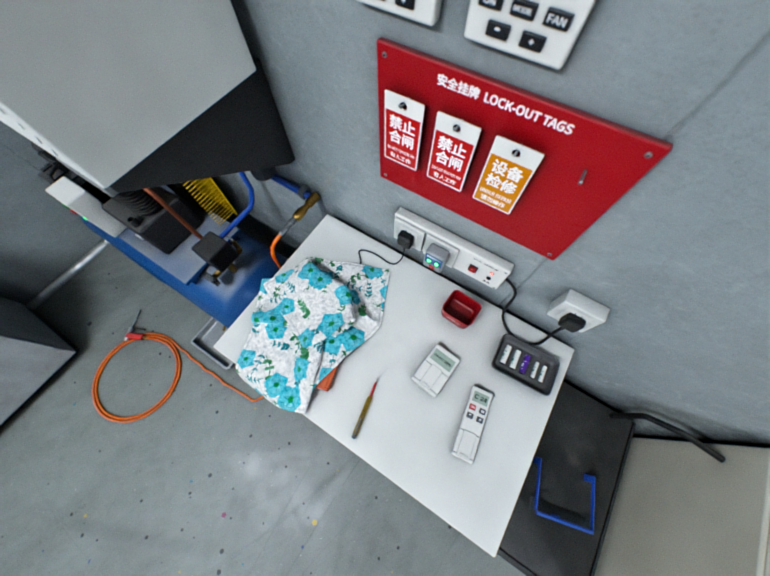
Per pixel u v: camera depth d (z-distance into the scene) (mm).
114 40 402
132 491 1393
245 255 1269
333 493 1385
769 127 297
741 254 403
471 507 653
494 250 682
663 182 386
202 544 1313
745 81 282
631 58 312
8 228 1516
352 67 507
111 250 1912
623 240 483
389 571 1272
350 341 779
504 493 663
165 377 1597
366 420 724
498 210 563
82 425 1506
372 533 1324
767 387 559
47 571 1280
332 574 1269
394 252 910
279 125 740
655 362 682
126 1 394
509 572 1268
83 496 1386
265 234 1679
